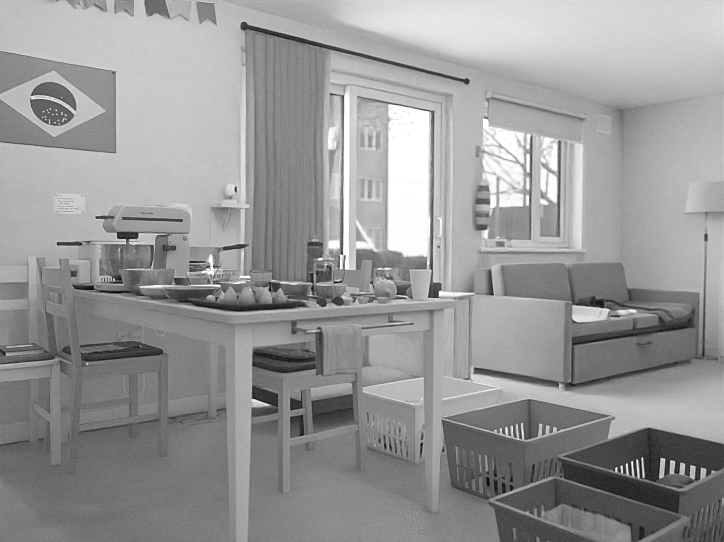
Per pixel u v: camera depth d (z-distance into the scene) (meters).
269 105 3.935
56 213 3.264
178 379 3.695
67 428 3.154
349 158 4.516
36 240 3.211
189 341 3.731
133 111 3.494
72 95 3.294
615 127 6.525
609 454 2.308
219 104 3.808
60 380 3.121
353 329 1.975
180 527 2.219
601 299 5.297
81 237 3.344
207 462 2.899
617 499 1.916
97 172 3.385
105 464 2.863
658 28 4.216
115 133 3.434
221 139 3.822
